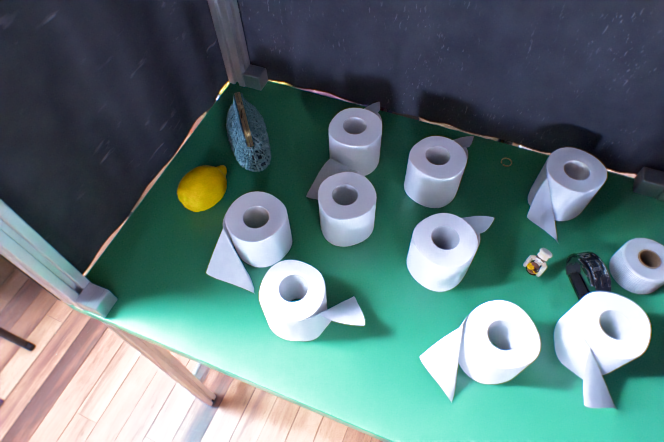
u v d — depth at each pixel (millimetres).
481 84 846
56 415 1462
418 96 932
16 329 1616
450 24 777
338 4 826
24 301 1672
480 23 758
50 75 618
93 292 734
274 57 988
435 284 741
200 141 950
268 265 789
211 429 1431
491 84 839
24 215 645
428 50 837
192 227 839
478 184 878
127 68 740
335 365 702
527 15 718
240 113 845
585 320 641
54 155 663
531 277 773
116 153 782
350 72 938
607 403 642
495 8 726
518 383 682
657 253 738
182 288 775
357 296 761
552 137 880
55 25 605
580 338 634
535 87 814
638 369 690
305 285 701
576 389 676
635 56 703
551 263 786
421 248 707
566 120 841
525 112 864
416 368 697
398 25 816
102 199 779
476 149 924
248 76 1003
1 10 533
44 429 1440
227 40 951
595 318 642
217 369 716
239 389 1494
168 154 913
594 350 626
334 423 1434
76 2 620
